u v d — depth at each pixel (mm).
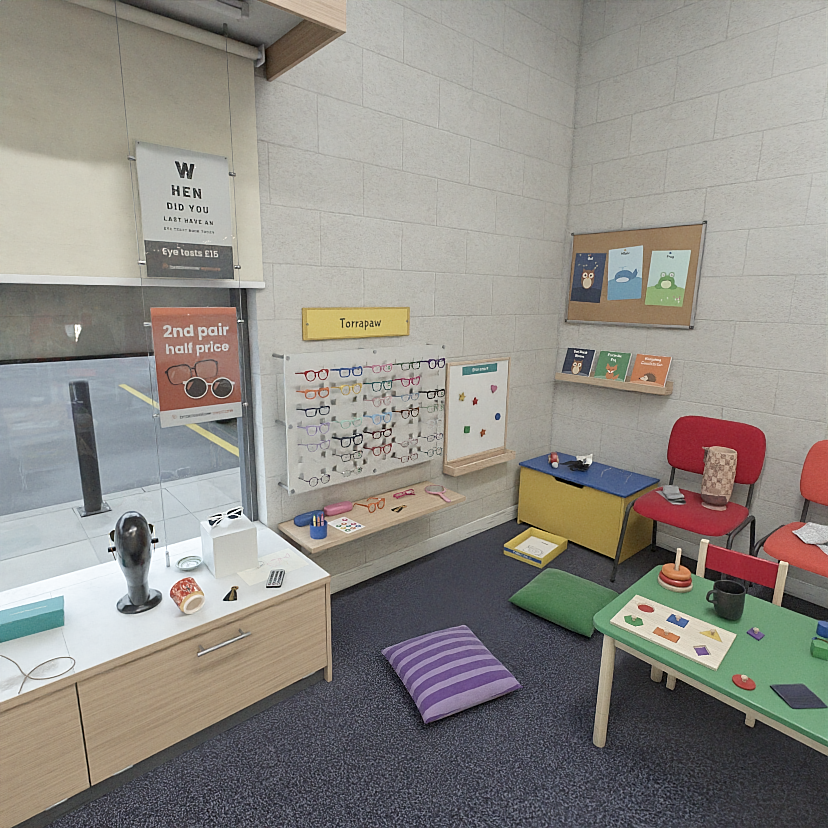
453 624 2356
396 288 2528
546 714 1855
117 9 1585
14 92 1493
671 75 2750
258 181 1990
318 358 2176
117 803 1510
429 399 2635
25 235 1565
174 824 1453
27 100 1515
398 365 2464
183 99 1776
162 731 1592
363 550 2681
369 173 2319
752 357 2633
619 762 1668
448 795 1549
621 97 2962
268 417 2205
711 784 1597
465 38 2539
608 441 3299
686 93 2707
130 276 1765
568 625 2277
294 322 2207
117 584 1823
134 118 1694
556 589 2447
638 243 2983
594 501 2957
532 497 3293
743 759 1685
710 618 1661
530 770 1635
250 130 1938
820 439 2463
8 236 1540
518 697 1932
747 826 1471
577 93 3158
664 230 2866
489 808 1512
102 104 1632
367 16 2183
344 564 2615
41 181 1568
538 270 3219
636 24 2850
